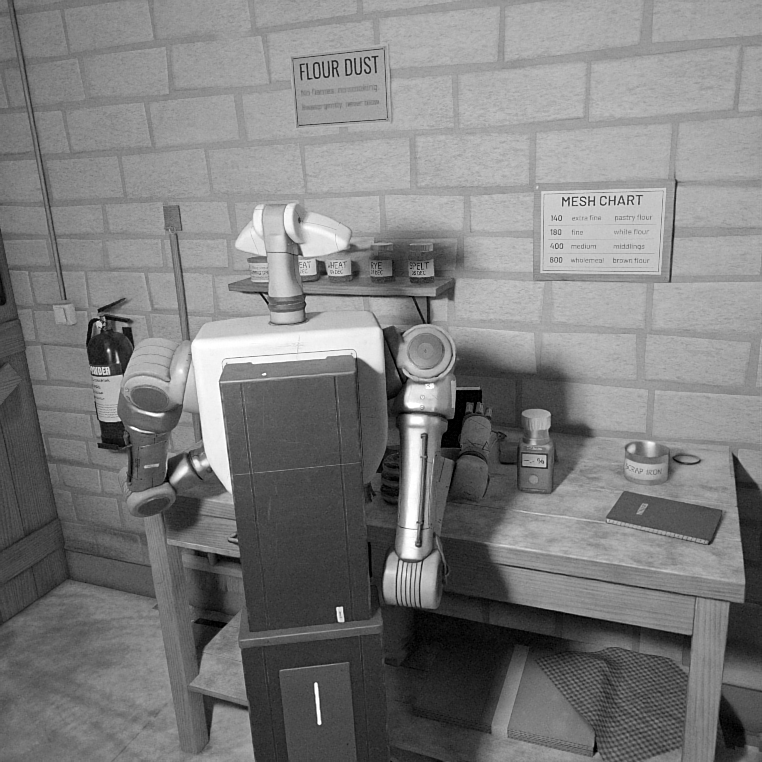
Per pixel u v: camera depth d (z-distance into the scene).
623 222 1.819
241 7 2.057
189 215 2.325
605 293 1.907
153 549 1.935
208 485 1.849
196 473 1.568
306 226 1.203
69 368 2.718
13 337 2.701
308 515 1.130
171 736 2.193
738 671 2.067
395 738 1.828
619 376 1.956
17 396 2.756
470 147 1.928
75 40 2.297
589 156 1.825
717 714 1.458
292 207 1.173
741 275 1.775
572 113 1.811
